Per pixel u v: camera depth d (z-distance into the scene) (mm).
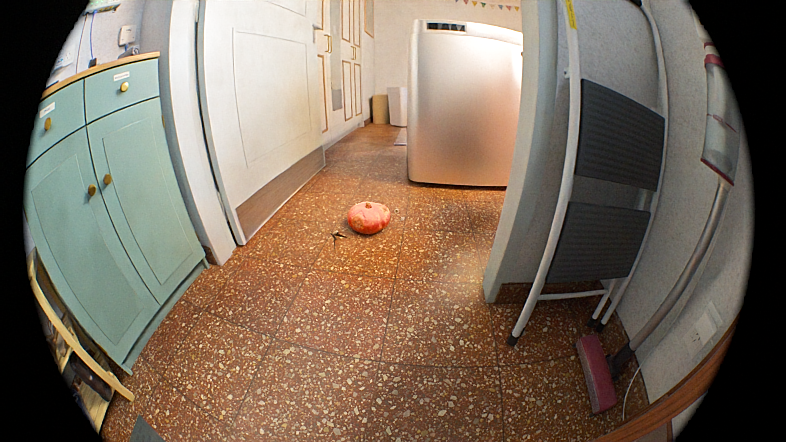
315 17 1194
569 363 432
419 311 663
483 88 1072
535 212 508
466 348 542
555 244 407
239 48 677
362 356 535
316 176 1604
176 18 343
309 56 1260
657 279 303
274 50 907
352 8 2139
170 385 329
